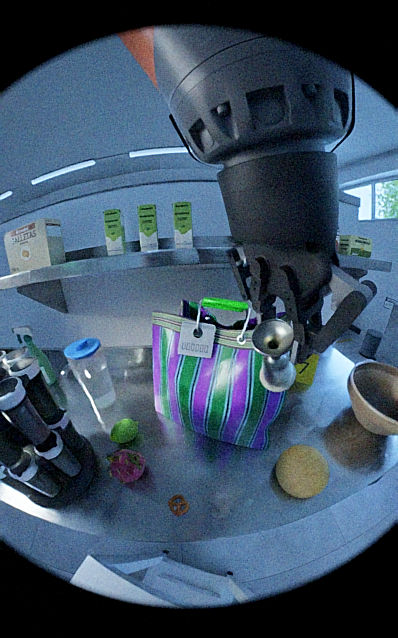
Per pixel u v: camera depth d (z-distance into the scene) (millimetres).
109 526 191
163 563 333
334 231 74
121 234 395
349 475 226
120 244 403
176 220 390
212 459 344
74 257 532
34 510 175
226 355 333
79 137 1255
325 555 297
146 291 612
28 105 565
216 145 61
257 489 261
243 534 180
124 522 203
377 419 248
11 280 329
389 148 886
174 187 483
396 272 1383
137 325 659
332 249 79
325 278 84
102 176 2437
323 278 84
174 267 585
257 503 233
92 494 248
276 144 54
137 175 453
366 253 415
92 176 2343
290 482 231
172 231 539
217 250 342
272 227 77
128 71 581
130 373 667
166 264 348
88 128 1152
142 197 489
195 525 206
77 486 245
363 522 361
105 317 640
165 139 1641
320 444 325
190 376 348
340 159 1562
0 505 436
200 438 402
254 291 151
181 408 384
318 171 53
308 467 236
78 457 306
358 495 516
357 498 502
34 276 333
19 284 335
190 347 353
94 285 590
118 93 788
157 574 286
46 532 417
